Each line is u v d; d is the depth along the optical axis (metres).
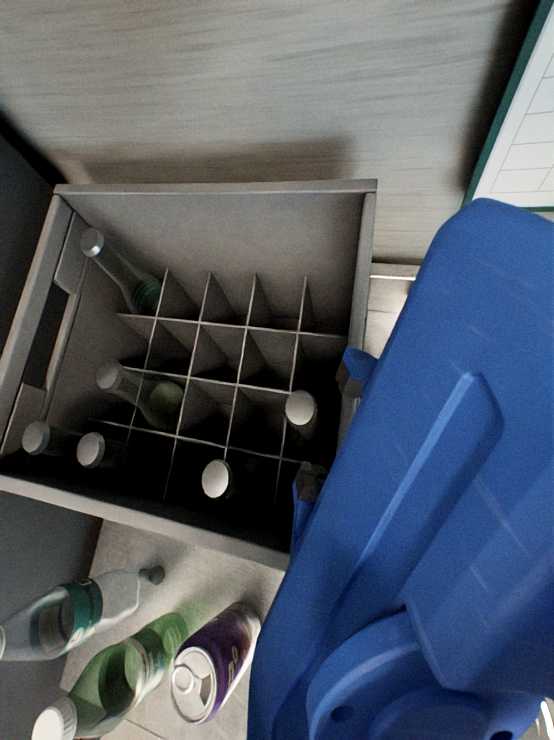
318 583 0.127
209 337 0.523
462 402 0.081
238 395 0.460
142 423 0.501
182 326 0.515
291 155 0.387
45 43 0.348
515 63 0.253
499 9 0.252
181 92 0.354
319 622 0.120
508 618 0.061
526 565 0.059
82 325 0.475
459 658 0.067
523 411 0.064
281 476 0.425
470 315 0.081
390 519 0.098
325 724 0.088
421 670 0.080
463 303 0.084
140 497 0.413
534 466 0.060
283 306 0.557
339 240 0.391
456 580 0.070
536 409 0.061
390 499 0.096
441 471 0.083
